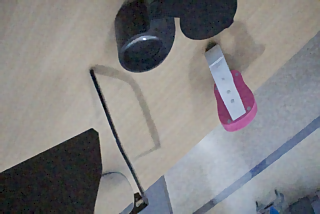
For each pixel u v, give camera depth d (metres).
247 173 3.571
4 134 0.220
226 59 0.241
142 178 0.354
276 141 3.129
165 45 0.175
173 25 0.163
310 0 0.221
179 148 0.328
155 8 0.148
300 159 3.929
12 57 0.174
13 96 0.196
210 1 0.152
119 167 0.316
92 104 0.229
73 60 0.191
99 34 0.183
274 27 0.231
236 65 0.252
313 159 4.168
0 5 0.148
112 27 0.183
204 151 2.705
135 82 0.226
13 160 0.248
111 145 0.279
